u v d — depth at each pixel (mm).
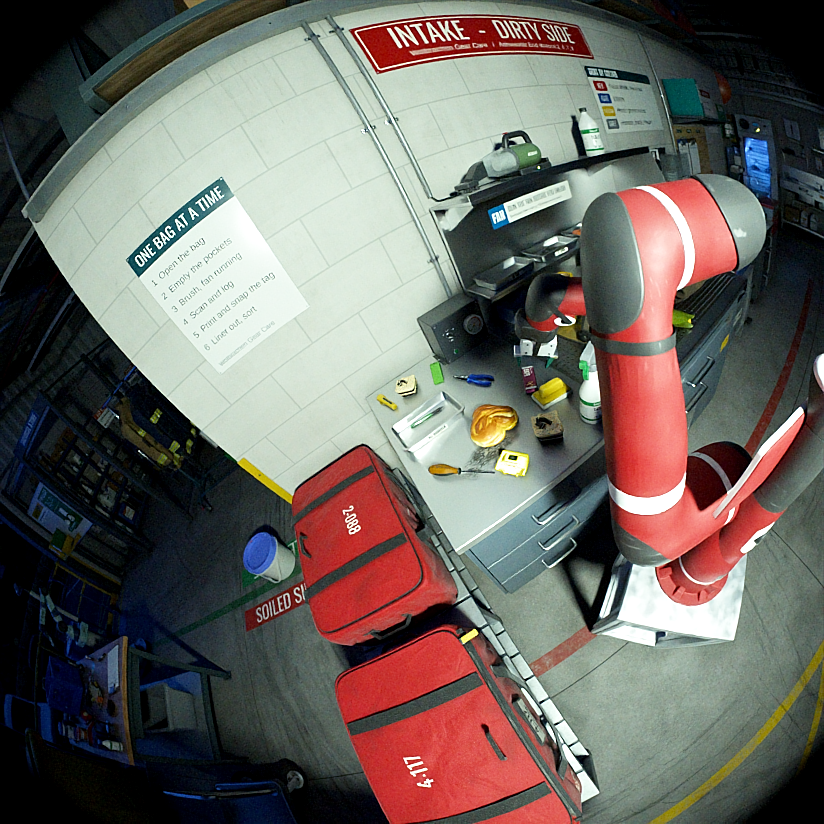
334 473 1229
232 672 1454
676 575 467
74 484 2533
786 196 1424
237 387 1032
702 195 136
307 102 584
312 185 766
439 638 653
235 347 951
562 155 962
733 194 119
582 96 780
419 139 784
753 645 518
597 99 795
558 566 1279
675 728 498
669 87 699
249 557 1826
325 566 930
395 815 315
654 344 196
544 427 742
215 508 2849
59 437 2590
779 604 535
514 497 700
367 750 476
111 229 531
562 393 816
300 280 930
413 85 645
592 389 656
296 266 899
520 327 660
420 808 319
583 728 713
